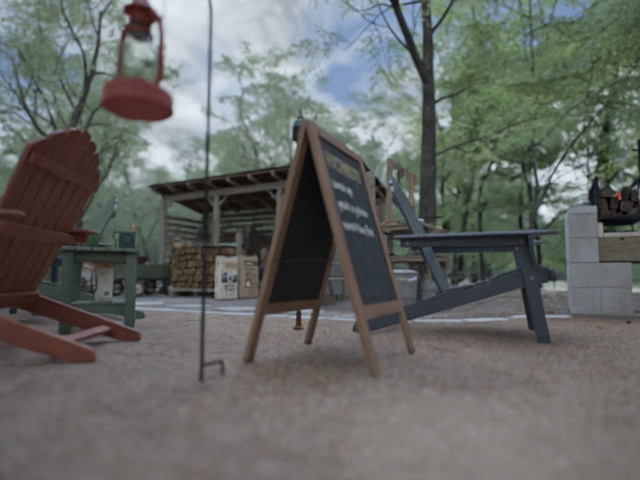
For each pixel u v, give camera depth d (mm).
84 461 693
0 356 1592
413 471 664
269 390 1134
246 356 1489
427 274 4554
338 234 1365
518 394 1107
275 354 1663
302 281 1719
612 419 914
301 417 917
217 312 3557
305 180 1548
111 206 3033
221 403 1015
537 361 1550
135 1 1038
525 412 959
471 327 2612
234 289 5722
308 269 1740
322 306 4403
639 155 3527
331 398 1062
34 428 842
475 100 9066
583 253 3310
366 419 906
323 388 1157
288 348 1805
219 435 810
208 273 6159
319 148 1446
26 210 1633
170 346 1841
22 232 1628
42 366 1420
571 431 841
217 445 762
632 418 921
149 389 1138
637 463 697
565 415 939
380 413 946
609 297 3209
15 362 1483
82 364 1456
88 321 1968
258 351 1728
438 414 942
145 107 1040
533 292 2010
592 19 7724
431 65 8091
